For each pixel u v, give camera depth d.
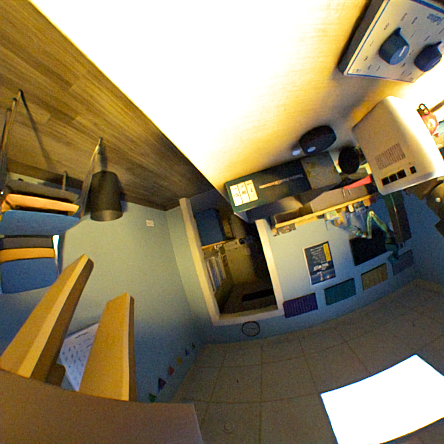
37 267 0.551
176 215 2.535
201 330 2.286
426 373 0.448
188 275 2.409
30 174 0.612
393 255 1.124
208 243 3.637
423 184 0.220
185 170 1.648
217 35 0.068
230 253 6.050
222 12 0.052
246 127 0.193
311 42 0.075
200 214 3.737
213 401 1.092
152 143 1.053
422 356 0.585
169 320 1.758
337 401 0.699
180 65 0.087
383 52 0.058
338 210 1.716
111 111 0.636
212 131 0.186
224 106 0.147
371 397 0.574
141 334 1.246
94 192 1.046
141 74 0.083
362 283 1.798
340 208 1.663
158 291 1.790
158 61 0.077
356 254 1.822
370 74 0.088
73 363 0.535
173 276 2.243
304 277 2.037
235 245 6.027
